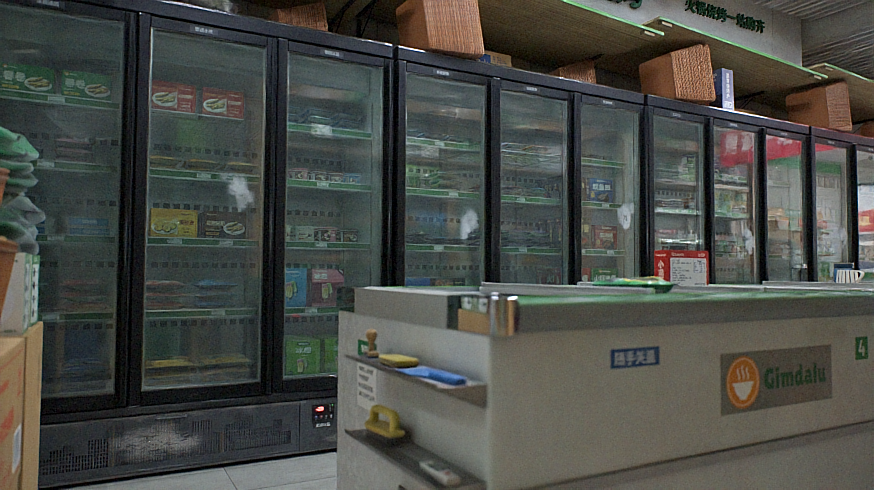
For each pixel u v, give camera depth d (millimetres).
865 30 5080
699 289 2021
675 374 1550
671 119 4282
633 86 5170
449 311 1428
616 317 1423
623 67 4952
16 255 1701
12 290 1694
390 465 1700
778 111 6100
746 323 1687
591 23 3948
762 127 4741
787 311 1729
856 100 5732
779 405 1743
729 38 4929
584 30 4058
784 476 1742
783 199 5147
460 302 1386
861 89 5440
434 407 1488
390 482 1697
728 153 5065
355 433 1659
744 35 5020
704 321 1596
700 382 1592
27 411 1739
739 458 1642
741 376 1669
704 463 1577
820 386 1838
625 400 1467
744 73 4937
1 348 1439
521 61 4628
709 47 4471
